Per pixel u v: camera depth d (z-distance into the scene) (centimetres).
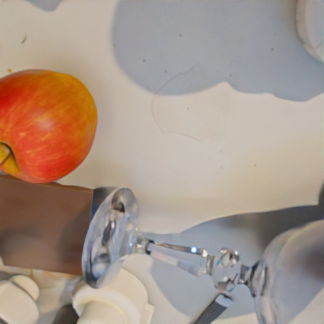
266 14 13.2
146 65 15.5
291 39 13.4
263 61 14.1
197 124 16.3
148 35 14.8
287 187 16.7
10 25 16.4
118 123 17.5
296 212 17.3
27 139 12.2
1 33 16.7
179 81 15.5
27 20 16.0
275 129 15.4
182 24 14.2
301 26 11.9
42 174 13.4
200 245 20.2
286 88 14.4
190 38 14.4
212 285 21.6
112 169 19.1
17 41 16.7
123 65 15.8
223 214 18.6
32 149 12.4
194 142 16.8
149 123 17.0
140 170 18.6
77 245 20.4
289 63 13.8
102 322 20.2
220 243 19.7
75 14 15.2
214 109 15.7
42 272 26.2
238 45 14.0
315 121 14.7
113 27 15.1
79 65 16.5
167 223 20.1
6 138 12.3
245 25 13.6
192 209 19.0
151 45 15.0
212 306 22.0
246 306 21.8
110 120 17.5
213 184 17.8
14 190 16.1
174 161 17.7
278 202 17.3
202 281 21.7
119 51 15.6
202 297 22.5
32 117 12.1
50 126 12.5
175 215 19.6
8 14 16.1
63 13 15.4
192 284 22.1
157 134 17.2
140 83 16.1
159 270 22.3
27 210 17.5
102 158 18.9
